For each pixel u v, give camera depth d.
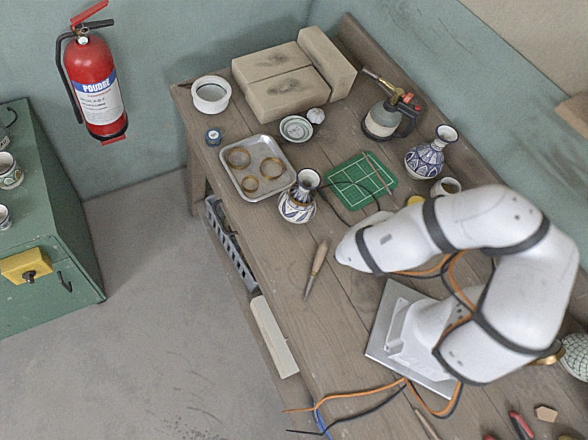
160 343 1.668
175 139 1.920
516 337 0.473
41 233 1.082
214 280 1.814
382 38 1.262
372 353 0.874
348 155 1.169
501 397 0.836
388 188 1.098
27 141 1.245
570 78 0.800
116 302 1.757
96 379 1.592
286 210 0.995
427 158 1.049
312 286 0.963
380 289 0.960
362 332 0.907
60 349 1.650
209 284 1.804
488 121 1.004
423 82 1.163
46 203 1.131
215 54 1.573
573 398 0.834
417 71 1.171
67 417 1.520
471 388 0.845
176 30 1.403
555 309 0.469
